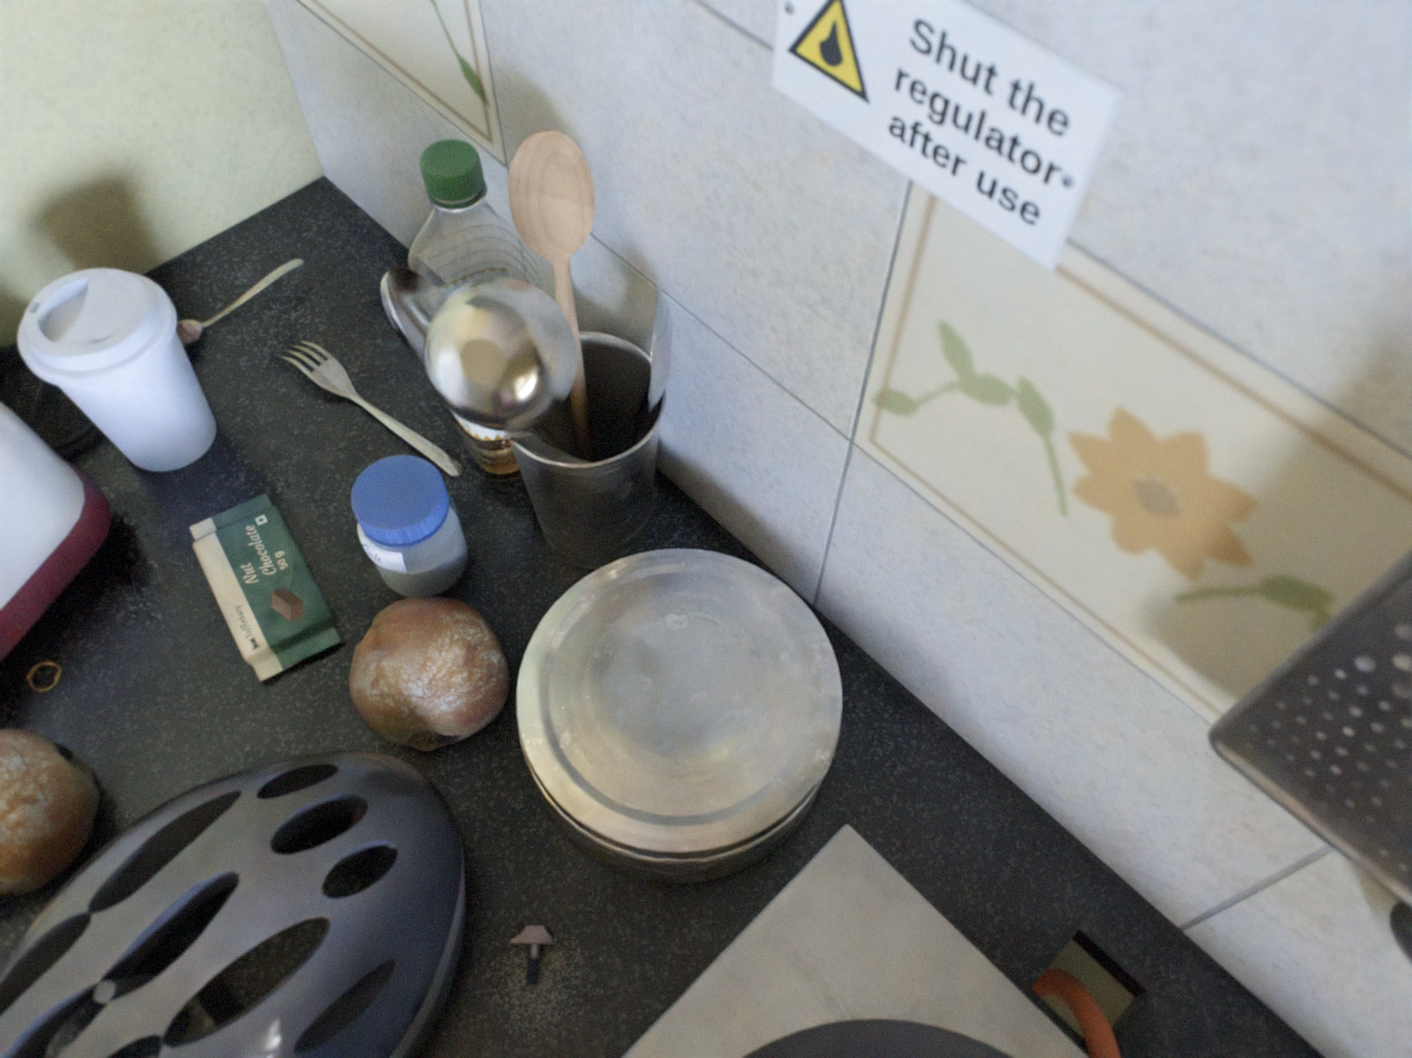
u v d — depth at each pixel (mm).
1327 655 397
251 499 815
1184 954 663
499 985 644
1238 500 427
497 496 821
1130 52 348
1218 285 375
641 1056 552
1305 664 403
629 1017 637
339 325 904
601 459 812
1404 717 389
